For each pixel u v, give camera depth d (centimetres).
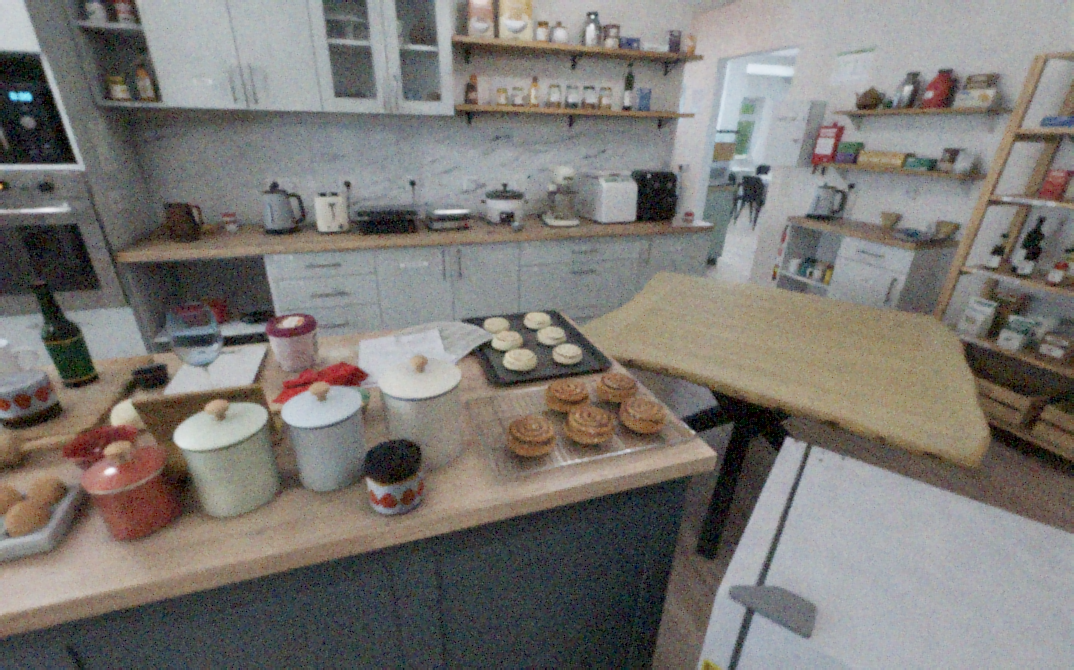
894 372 154.5
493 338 128.0
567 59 295.2
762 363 158.4
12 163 196.2
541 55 289.5
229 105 224.3
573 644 104.6
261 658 77.6
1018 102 218.9
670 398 281.8
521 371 116.5
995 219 263.3
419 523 72.8
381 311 261.9
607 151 326.1
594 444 91.2
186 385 104.5
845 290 312.5
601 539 93.4
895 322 195.9
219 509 71.5
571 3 283.5
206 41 212.6
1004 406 239.4
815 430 254.7
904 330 188.1
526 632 97.5
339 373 104.9
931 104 271.8
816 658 61.0
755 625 65.1
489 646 95.4
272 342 111.9
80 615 60.9
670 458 87.8
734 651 70.8
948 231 277.8
